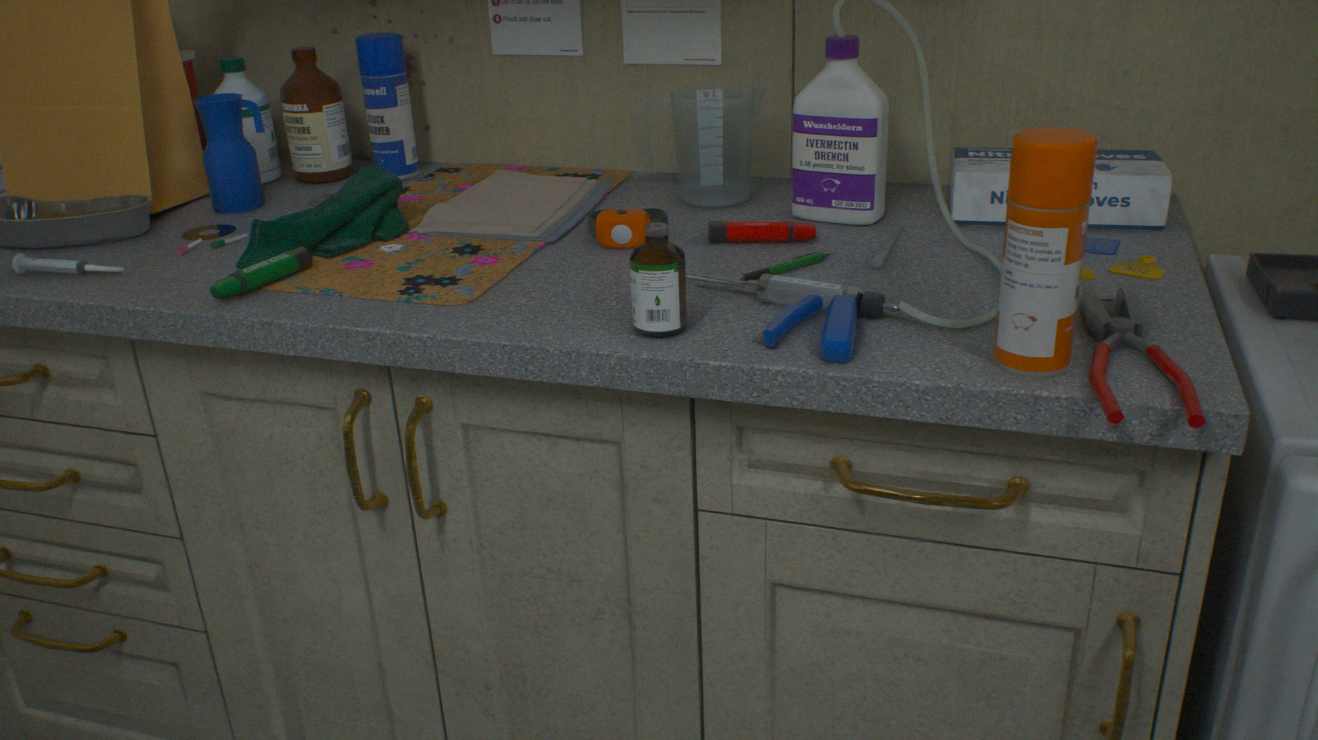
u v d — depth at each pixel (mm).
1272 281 1253
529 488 1181
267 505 1310
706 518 1126
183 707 1528
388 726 1416
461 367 1092
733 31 1499
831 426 1041
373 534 1275
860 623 1125
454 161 1708
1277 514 933
